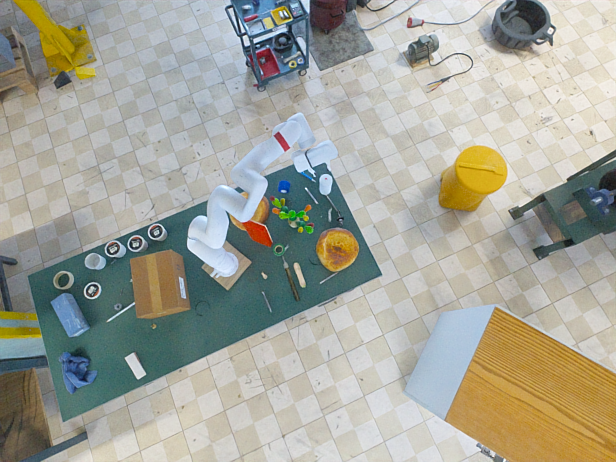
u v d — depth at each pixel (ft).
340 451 7.574
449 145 9.312
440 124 9.469
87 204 9.062
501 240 8.659
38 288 5.895
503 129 9.402
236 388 7.918
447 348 6.769
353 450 7.575
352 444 7.604
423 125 9.469
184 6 10.577
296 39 9.560
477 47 10.054
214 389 7.920
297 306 5.755
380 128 9.467
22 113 9.755
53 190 9.173
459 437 7.605
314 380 7.934
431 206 8.903
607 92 9.629
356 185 9.075
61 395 5.477
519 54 9.974
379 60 9.998
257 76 9.033
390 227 8.785
